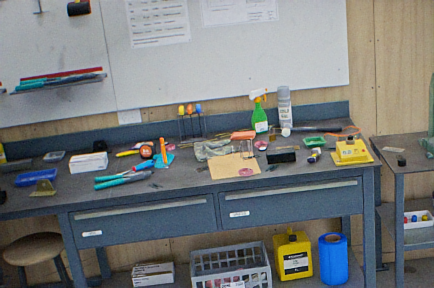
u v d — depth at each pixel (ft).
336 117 12.137
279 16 11.075
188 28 10.947
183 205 10.025
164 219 10.203
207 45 11.134
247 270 11.535
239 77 11.476
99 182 10.271
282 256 11.960
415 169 10.922
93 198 9.748
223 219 10.346
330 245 11.606
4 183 10.600
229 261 12.993
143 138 11.803
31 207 9.653
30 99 11.094
